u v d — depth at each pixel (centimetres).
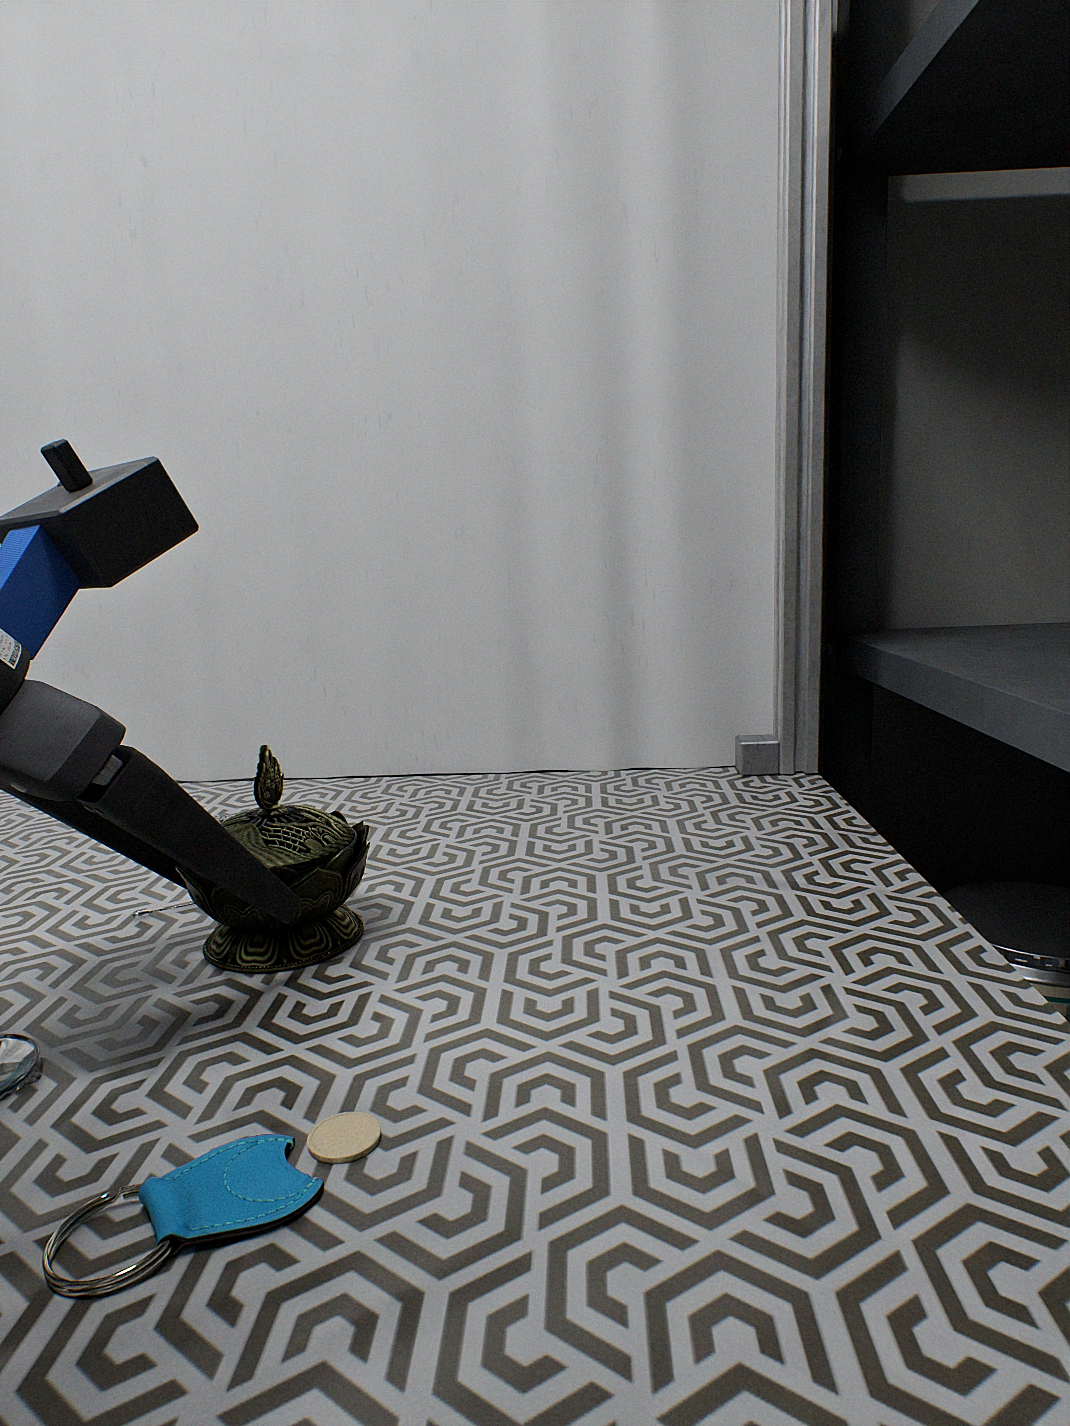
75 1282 23.5
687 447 69.3
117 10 65.5
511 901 48.2
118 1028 36.9
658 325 67.8
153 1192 26.2
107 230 68.4
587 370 68.6
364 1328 22.3
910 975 38.6
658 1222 25.3
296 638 73.6
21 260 68.8
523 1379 20.8
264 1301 23.2
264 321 69.1
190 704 74.9
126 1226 26.0
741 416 69.1
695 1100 30.7
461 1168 27.8
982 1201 25.6
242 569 73.1
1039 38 56.8
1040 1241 24.1
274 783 43.5
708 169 65.9
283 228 68.0
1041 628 81.3
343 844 42.9
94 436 71.5
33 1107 31.8
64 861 57.5
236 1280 23.9
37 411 71.0
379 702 74.6
